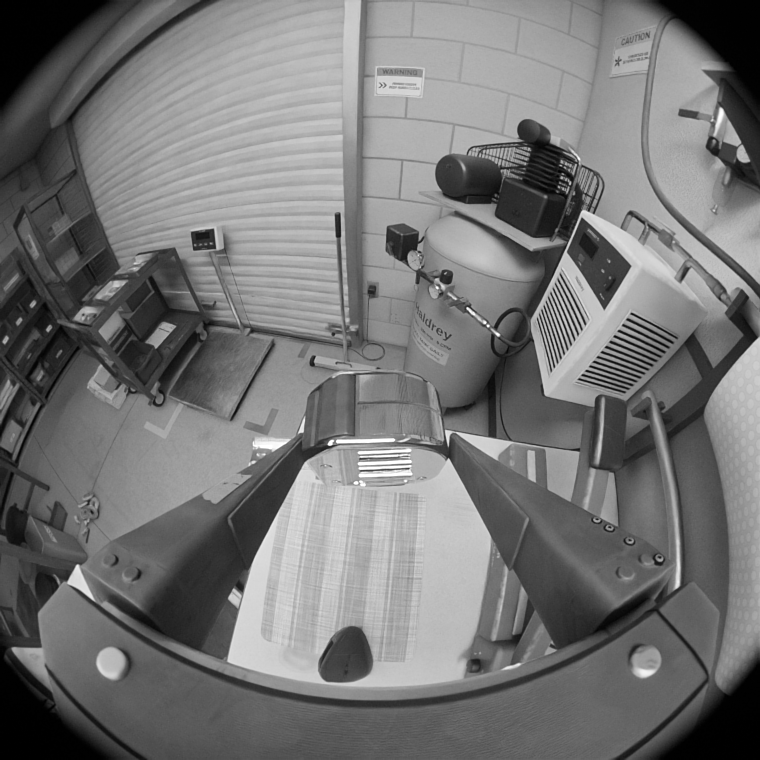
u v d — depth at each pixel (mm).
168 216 1162
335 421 124
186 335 1571
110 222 1147
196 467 1264
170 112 585
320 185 1008
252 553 68
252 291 1617
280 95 629
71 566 451
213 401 1439
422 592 336
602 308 329
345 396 131
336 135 796
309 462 134
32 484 680
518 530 64
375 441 119
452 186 671
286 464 112
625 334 324
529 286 724
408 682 232
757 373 59
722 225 131
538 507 64
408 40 410
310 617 299
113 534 889
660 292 240
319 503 419
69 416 1290
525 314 588
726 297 133
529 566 55
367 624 299
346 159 856
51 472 946
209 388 1493
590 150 520
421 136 783
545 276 1021
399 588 339
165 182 951
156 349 1511
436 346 1019
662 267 259
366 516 411
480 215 654
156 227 1220
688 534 184
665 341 292
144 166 830
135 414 1412
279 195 1061
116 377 1339
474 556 371
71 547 625
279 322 1809
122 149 680
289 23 310
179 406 1489
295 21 306
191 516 55
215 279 1570
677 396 300
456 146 788
